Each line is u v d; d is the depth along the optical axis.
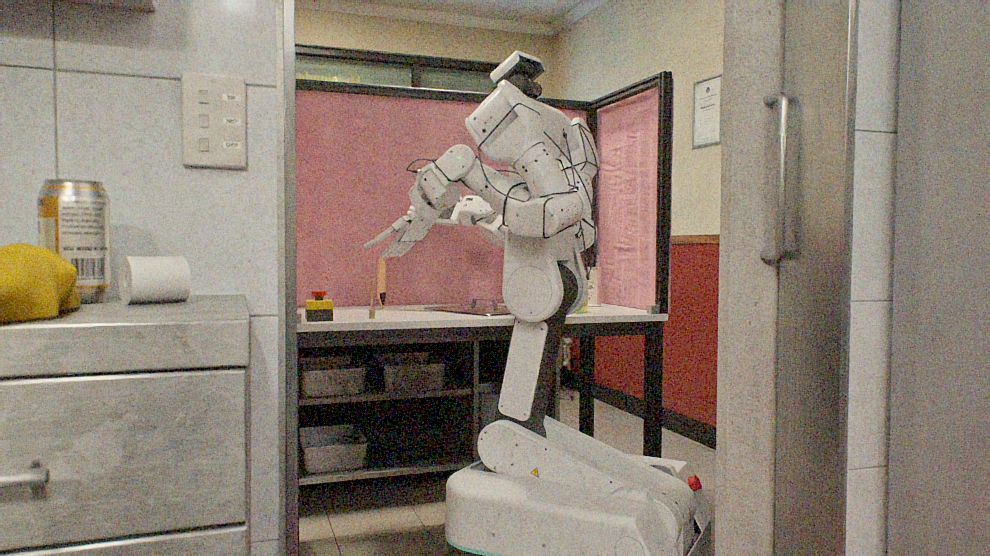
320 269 2.439
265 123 0.967
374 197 2.485
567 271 1.942
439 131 2.559
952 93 1.190
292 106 0.974
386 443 3.094
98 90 0.902
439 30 5.016
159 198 0.929
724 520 1.449
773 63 1.440
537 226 1.680
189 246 0.942
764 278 1.453
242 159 0.949
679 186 3.817
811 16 1.359
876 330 1.331
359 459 2.728
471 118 1.731
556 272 1.827
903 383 1.279
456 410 3.039
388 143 2.500
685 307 3.775
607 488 1.783
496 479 1.863
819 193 1.342
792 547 1.416
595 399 4.696
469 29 5.086
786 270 1.423
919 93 1.246
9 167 0.875
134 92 0.915
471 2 4.761
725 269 1.439
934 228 1.221
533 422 1.944
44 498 0.587
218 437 0.629
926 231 1.235
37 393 0.583
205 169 0.945
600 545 1.623
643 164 2.417
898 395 1.289
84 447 0.595
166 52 0.925
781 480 1.442
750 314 1.446
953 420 1.192
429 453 2.934
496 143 1.684
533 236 1.704
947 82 1.198
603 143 2.679
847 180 1.289
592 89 4.732
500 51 5.167
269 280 0.977
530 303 1.846
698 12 3.654
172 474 0.618
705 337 3.617
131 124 0.915
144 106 0.919
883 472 1.348
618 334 2.220
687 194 3.750
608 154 2.649
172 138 0.931
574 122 2.081
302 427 2.952
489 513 1.749
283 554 0.996
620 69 4.389
